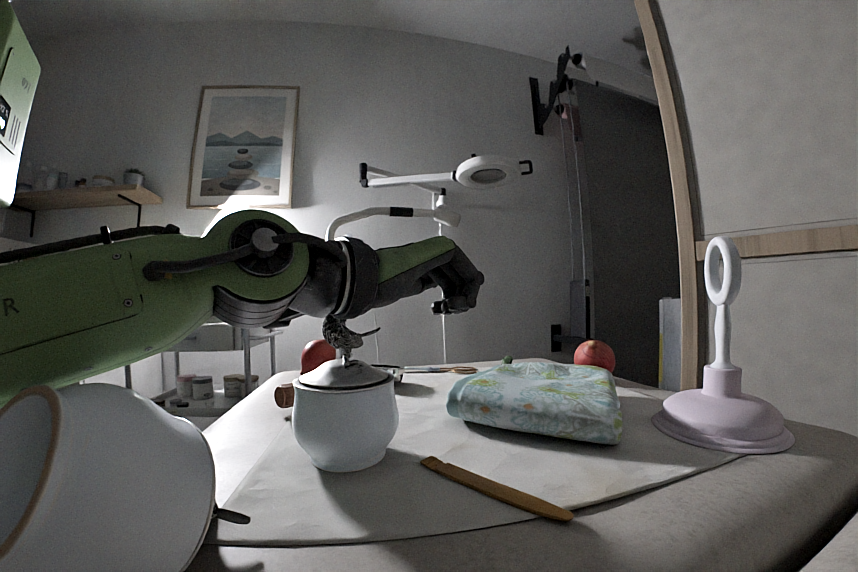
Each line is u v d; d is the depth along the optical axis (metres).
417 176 1.139
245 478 0.217
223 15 1.342
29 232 1.142
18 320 0.094
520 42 1.665
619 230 1.562
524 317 1.706
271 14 1.393
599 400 0.279
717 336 0.274
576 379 0.383
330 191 1.496
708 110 0.498
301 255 0.190
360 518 0.178
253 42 1.413
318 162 1.485
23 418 0.084
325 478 0.225
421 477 0.230
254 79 1.416
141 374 1.137
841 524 0.146
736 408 0.236
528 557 0.143
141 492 0.089
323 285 0.199
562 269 1.768
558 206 1.775
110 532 0.076
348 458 0.229
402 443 0.294
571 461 0.242
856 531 0.106
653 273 1.613
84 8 1.058
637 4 0.564
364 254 0.223
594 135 1.549
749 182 0.458
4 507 0.063
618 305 1.546
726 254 0.249
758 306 0.455
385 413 0.246
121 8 1.133
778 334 0.429
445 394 0.470
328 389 0.230
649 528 0.152
